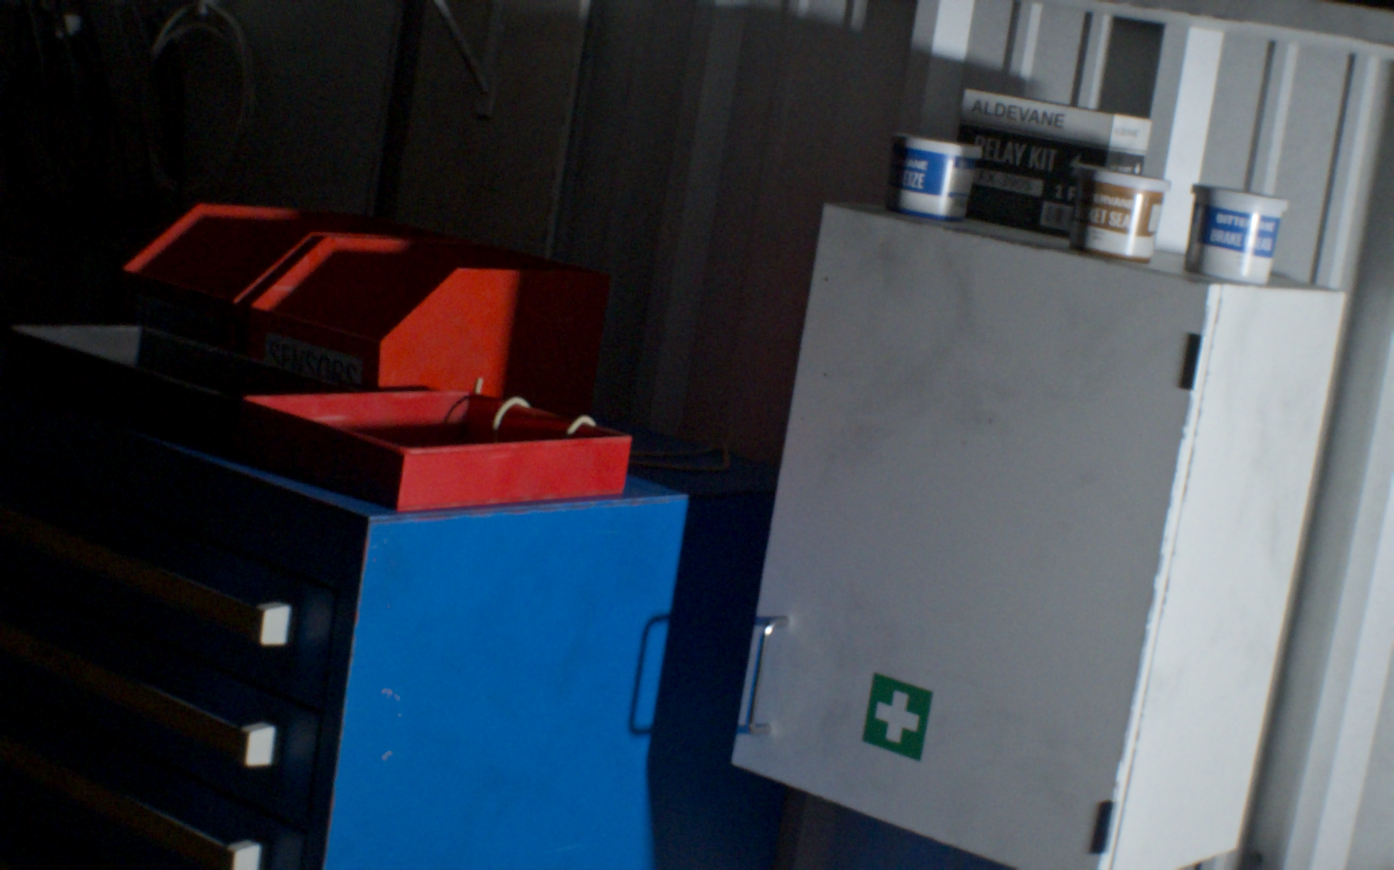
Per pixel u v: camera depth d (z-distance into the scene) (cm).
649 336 300.9
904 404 244.0
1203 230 233.1
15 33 363.0
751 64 294.4
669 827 272.2
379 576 229.1
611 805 263.3
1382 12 212.0
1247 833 257.2
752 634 276.3
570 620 251.6
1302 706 253.2
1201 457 229.1
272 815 236.7
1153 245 236.9
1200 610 235.8
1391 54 228.2
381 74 325.4
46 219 366.3
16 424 258.9
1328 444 251.0
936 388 241.8
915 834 282.4
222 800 240.1
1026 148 254.9
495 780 247.9
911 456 243.7
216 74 345.3
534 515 244.0
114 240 359.4
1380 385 245.1
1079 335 232.1
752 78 294.4
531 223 309.9
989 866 276.5
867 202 284.8
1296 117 252.4
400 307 296.9
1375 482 245.0
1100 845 231.5
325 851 231.4
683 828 274.2
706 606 268.7
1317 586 252.0
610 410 308.5
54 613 255.6
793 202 291.1
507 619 244.2
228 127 343.8
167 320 288.4
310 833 232.5
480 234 315.2
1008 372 236.8
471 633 240.6
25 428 257.9
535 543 245.0
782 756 253.8
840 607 249.1
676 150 297.9
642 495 257.8
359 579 227.6
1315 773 249.4
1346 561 247.6
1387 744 247.5
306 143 334.3
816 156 289.0
